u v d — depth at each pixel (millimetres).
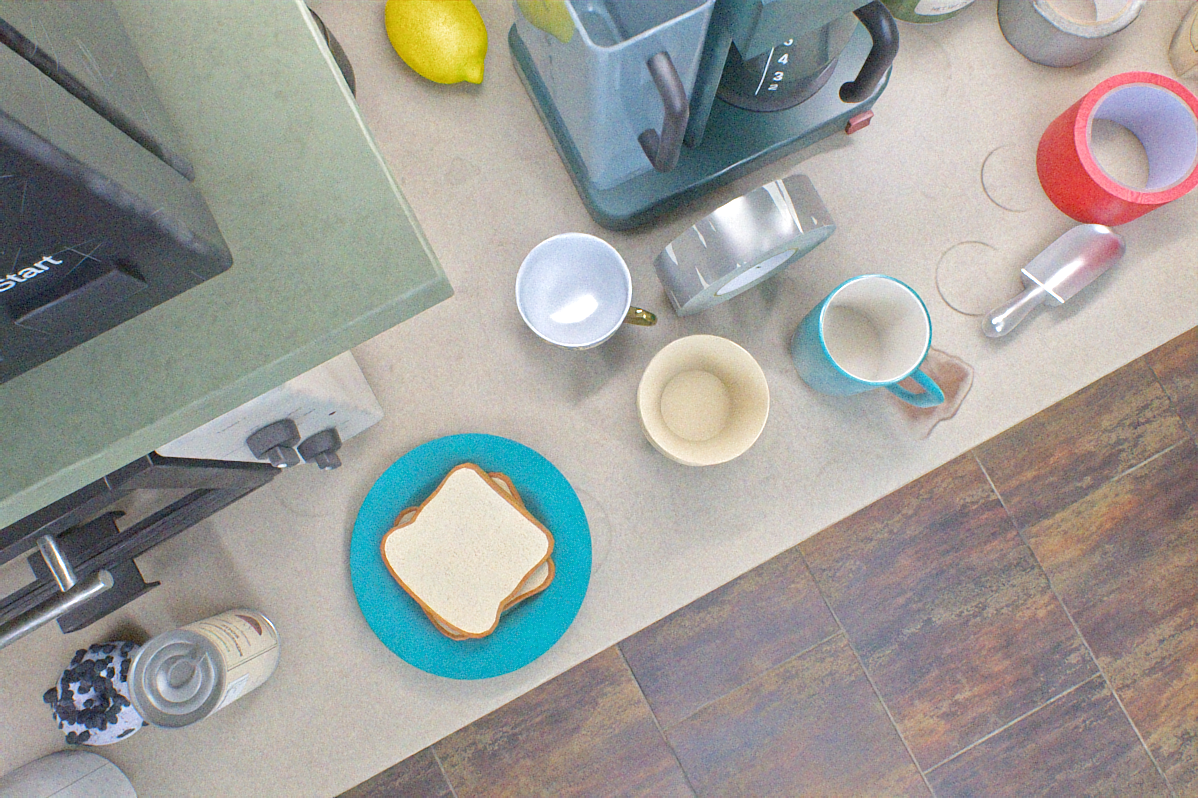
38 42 183
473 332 685
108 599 616
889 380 583
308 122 272
